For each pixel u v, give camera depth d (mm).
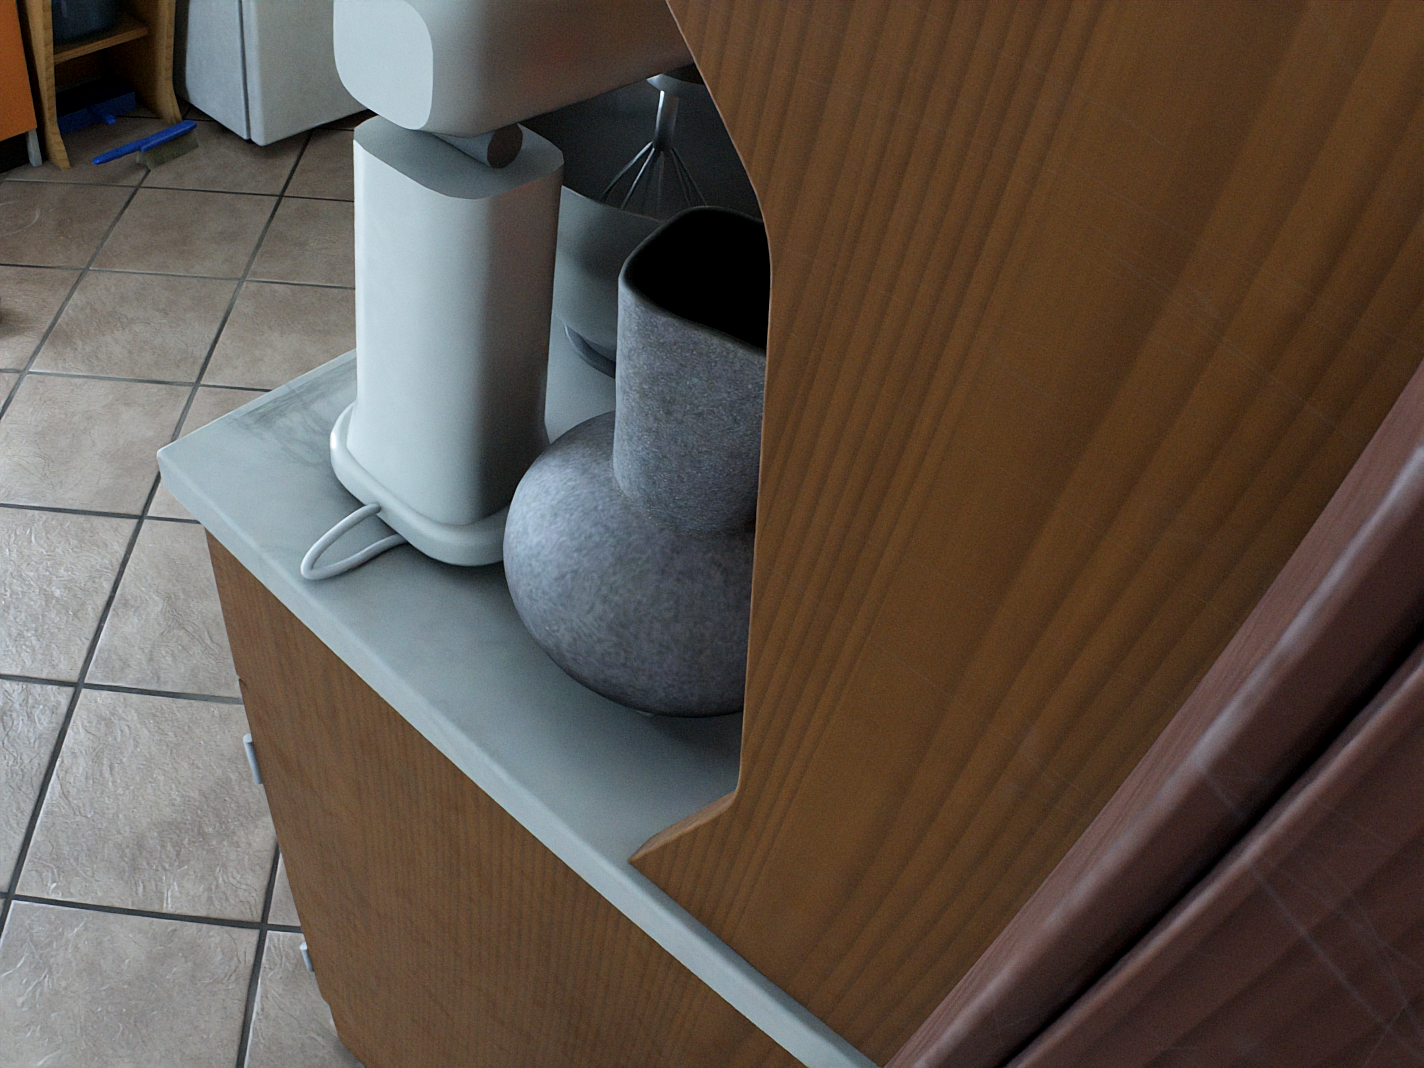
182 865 1373
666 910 494
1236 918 140
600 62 467
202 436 649
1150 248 220
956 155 239
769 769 397
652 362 429
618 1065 658
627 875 503
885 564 313
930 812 352
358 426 604
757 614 360
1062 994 182
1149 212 217
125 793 1426
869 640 332
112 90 2683
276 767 813
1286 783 136
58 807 1392
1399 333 194
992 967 217
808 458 312
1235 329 217
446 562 600
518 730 547
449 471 575
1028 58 217
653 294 463
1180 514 245
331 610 578
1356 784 119
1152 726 278
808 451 311
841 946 425
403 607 587
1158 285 223
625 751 548
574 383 685
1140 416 240
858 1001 438
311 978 1305
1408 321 192
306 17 2384
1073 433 254
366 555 600
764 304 486
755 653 370
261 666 717
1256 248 206
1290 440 220
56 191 2352
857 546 317
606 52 465
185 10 2437
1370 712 117
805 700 365
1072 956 175
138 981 1258
